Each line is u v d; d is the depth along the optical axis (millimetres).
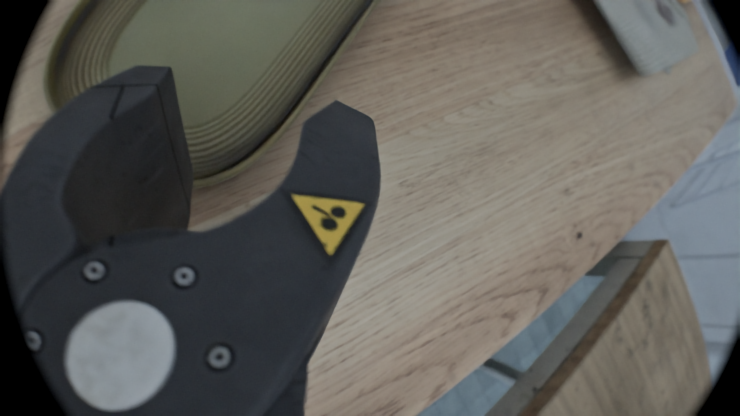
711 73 505
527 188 306
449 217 273
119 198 90
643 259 323
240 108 220
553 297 298
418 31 291
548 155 321
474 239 278
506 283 283
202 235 65
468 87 300
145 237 74
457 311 263
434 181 274
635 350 284
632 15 354
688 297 326
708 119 466
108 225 85
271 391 52
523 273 290
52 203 59
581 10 381
